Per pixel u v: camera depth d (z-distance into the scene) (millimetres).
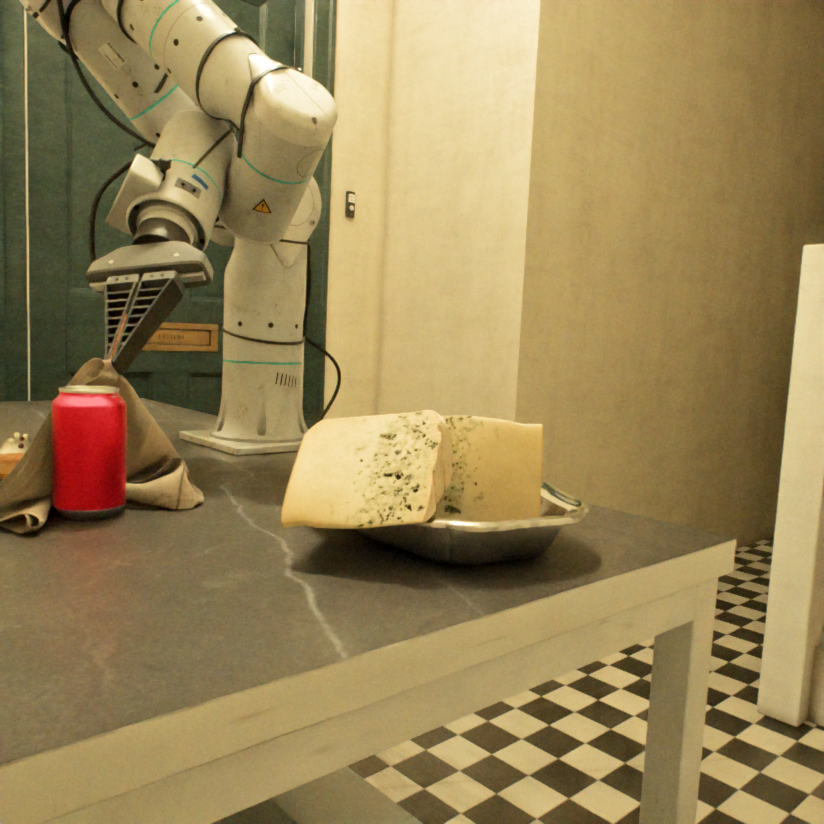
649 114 2599
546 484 766
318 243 2504
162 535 684
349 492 614
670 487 2988
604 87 2413
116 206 906
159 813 390
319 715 438
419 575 605
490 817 1455
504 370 2321
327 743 458
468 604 545
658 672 779
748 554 3379
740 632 2454
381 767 1605
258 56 917
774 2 3116
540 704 1912
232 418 1180
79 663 424
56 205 2035
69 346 2098
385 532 665
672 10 2622
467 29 2373
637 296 2676
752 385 3382
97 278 871
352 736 470
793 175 3423
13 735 349
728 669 2169
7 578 555
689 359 2975
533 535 638
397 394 2685
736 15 2920
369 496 608
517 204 2257
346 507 606
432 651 494
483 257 2364
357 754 475
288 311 1178
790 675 1855
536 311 2311
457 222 2438
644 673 2118
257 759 426
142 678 410
